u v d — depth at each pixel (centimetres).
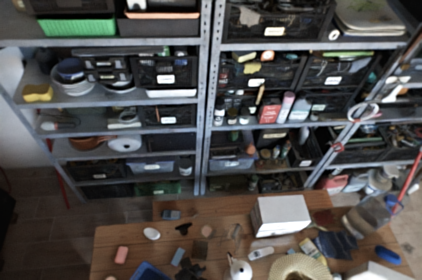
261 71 159.2
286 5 127.0
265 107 170.0
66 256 222.0
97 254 152.8
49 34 118.9
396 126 243.5
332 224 169.5
